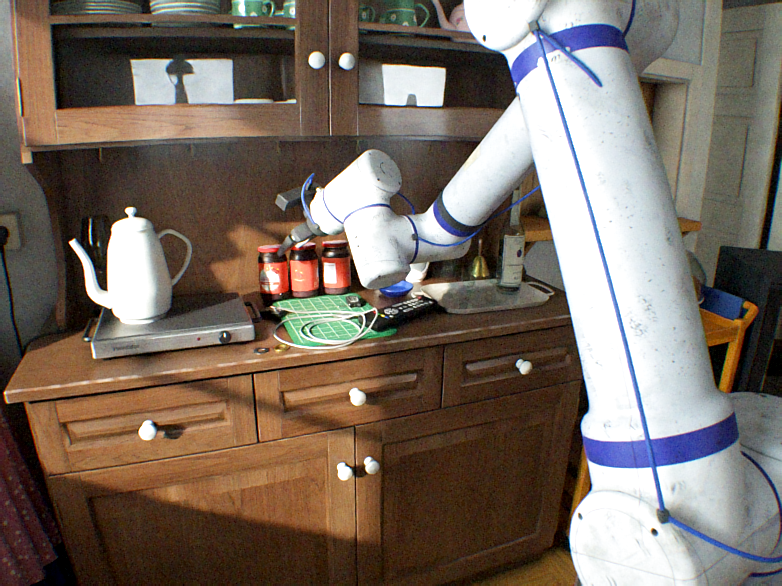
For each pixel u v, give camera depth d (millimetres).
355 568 1280
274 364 1021
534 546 1513
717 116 2708
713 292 1757
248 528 1133
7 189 1168
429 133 1190
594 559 519
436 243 1061
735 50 2521
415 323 1199
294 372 1064
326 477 1171
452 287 1448
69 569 1177
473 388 1244
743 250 1972
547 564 1598
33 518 1054
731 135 2633
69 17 869
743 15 2431
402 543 1312
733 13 2486
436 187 1550
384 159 1045
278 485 1128
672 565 433
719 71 2643
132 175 1244
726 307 1709
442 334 1144
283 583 1214
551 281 1847
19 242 1174
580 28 509
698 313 502
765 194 2490
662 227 494
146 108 966
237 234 1381
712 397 483
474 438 1294
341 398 1125
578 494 1528
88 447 952
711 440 460
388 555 1313
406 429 1207
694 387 479
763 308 1654
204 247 1359
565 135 519
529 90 549
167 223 1308
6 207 1178
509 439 1339
